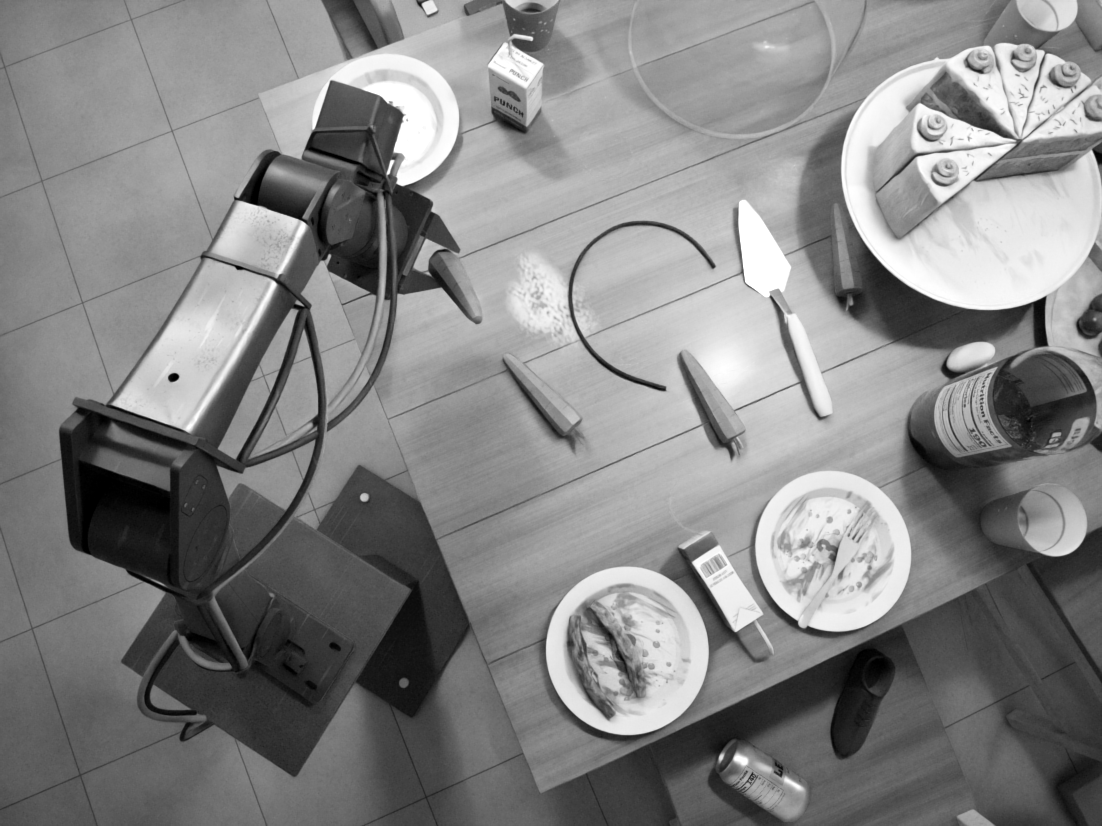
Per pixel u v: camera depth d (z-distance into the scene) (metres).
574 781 1.582
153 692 1.587
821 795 1.160
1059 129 0.809
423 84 1.003
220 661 0.729
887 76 1.033
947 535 0.934
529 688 0.893
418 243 0.753
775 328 0.971
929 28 1.047
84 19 1.832
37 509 1.641
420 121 1.002
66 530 1.636
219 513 0.544
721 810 1.153
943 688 1.632
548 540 0.921
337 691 0.868
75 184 1.763
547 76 1.019
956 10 1.053
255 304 0.531
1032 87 0.820
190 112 1.799
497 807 1.570
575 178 0.997
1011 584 1.671
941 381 0.966
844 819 1.155
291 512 0.586
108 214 1.753
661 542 0.924
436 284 0.836
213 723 0.859
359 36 1.345
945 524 0.937
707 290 0.977
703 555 0.870
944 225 0.890
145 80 1.810
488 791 1.574
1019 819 1.592
